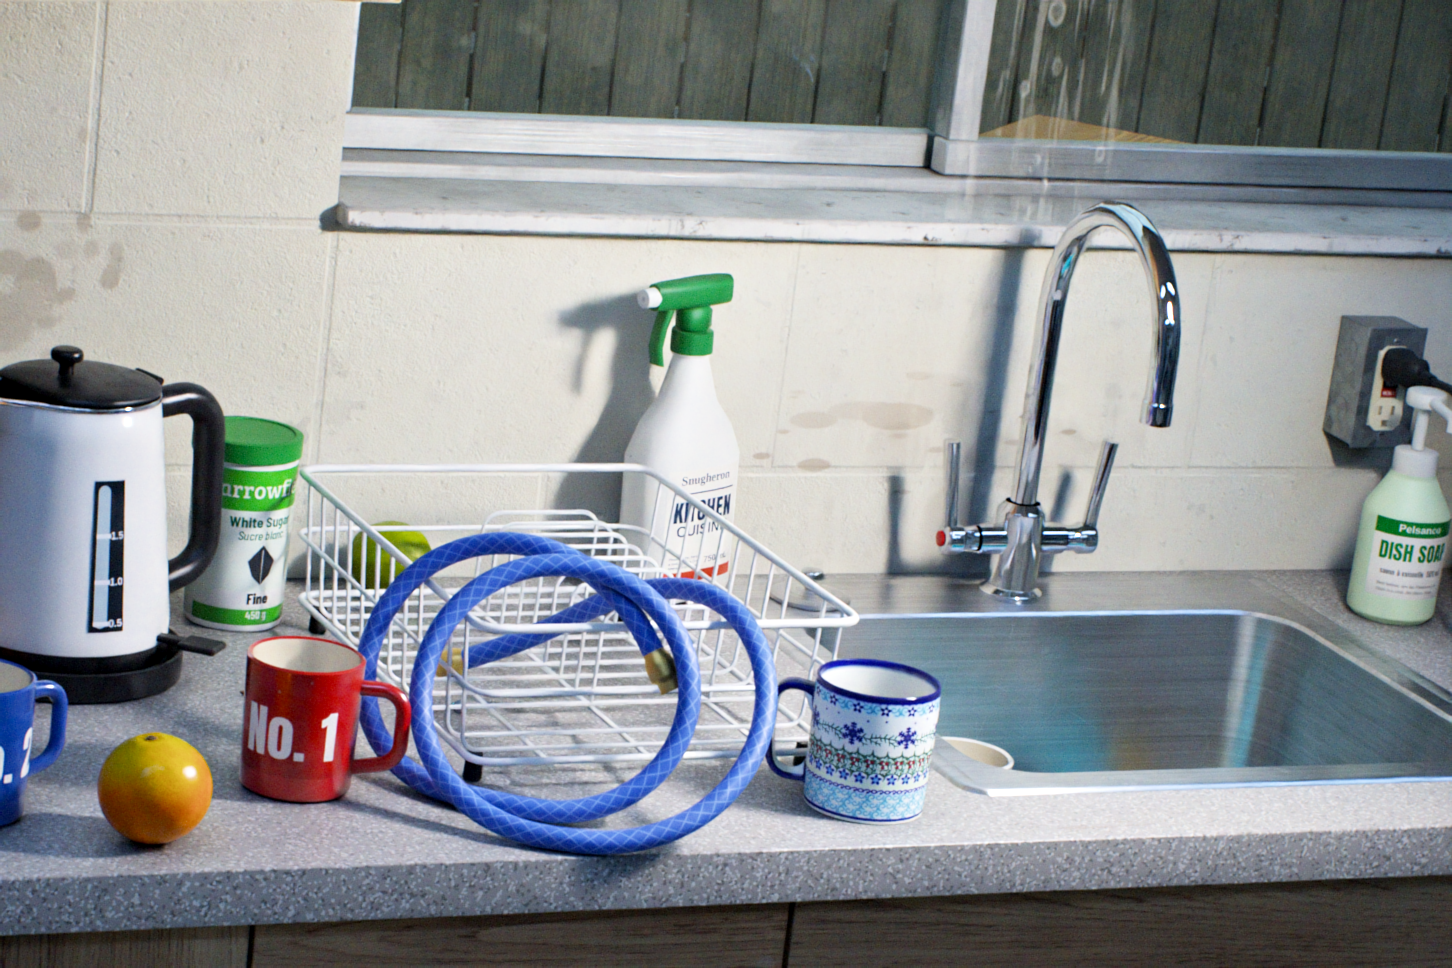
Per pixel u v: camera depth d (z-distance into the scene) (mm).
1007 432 3671
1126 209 3439
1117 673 3643
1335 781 3260
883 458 3633
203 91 3296
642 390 3524
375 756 3067
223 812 2922
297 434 3296
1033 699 3617
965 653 3579
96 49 3253
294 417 3413
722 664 3293
